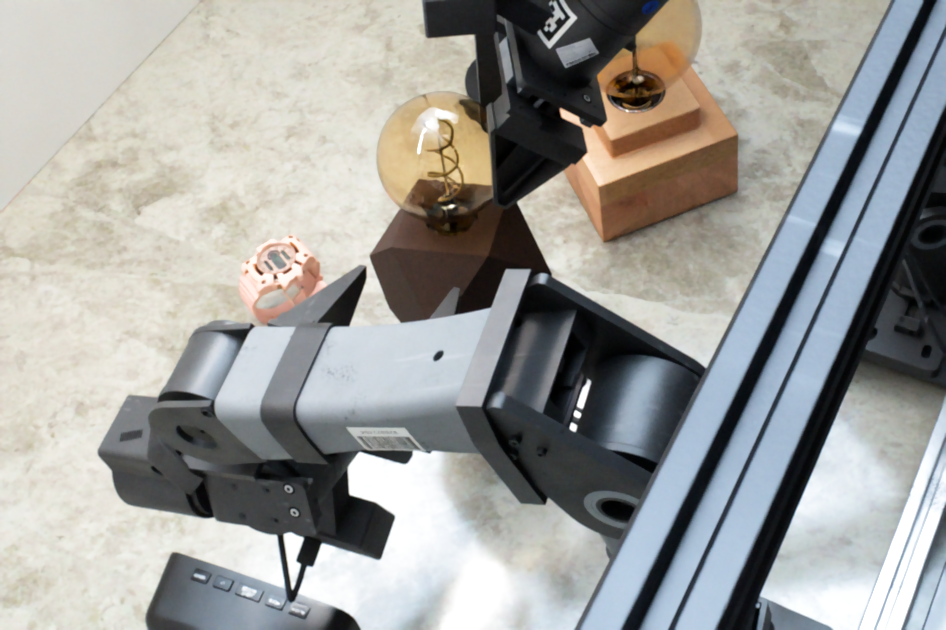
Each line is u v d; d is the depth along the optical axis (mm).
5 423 1221
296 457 751
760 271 243
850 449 1160
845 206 257
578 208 1347
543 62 937
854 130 263
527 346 690
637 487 661
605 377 705
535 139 934
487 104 1039
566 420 731
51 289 1317
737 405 226
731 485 221
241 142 1430
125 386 1240
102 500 1166
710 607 203
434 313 958
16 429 1216
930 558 1092
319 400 718
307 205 1369
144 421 852
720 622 202
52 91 1402
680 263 1297
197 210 1372
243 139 1432
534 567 1106
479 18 892
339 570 1113
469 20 892
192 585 1027
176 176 1404
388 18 1542
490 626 1076
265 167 1405
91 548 1137
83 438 1207
